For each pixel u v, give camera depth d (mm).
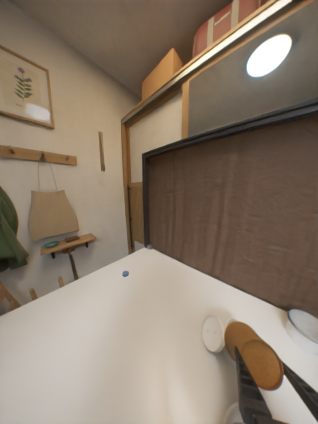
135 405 229
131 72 1005
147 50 823
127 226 1469
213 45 513
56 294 524
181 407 226
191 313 452
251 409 116
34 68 642
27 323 388
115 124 1159
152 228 982
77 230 999
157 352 330
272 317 414
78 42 744
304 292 388
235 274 573
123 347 341
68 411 214
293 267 404
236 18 466
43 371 273
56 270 947
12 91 596
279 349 317
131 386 259
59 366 286
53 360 297
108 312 454
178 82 727
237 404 193
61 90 782
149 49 816
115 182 1277
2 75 553
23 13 558
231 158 499
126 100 1200
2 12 503
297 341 321
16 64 582
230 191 531
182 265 777
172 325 409
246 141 447
